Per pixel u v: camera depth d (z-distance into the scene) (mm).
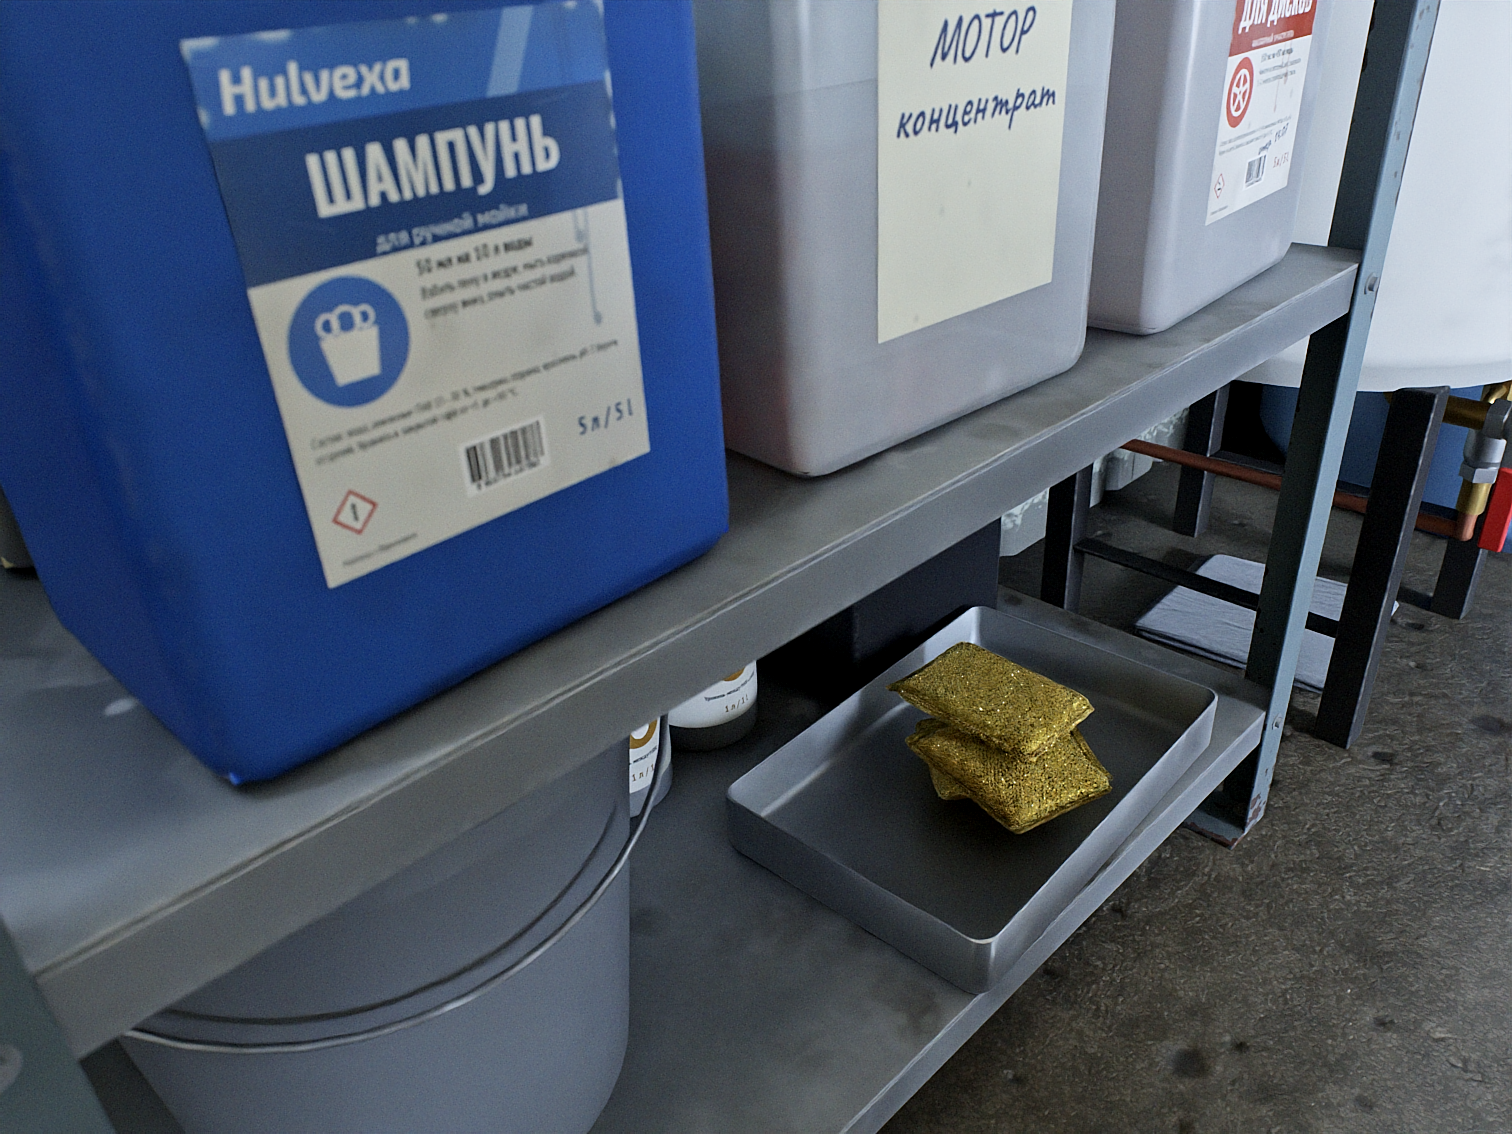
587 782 458
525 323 307
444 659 323
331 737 306
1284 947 793
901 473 452
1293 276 657
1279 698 835
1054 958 798
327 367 271
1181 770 765
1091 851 678
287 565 279
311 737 300
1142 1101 697
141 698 314
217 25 232
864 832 745
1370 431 1291
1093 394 514
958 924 672
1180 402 565
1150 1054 725
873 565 425
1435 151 733
